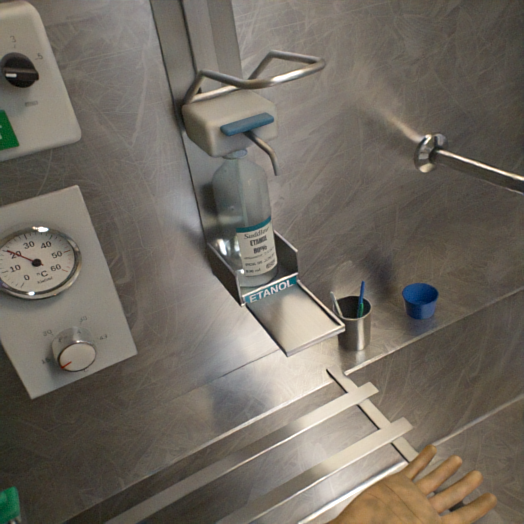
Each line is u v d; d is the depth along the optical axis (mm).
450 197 1017
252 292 762
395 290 1067
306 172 842
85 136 669
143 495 825
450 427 1109
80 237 717
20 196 667
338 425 963
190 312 861
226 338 921
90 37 626
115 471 828
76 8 608
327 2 735
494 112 969
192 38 663
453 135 949
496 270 1101
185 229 789
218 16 674
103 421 880
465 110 936
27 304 726
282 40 729
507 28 897
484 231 1108
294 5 716
